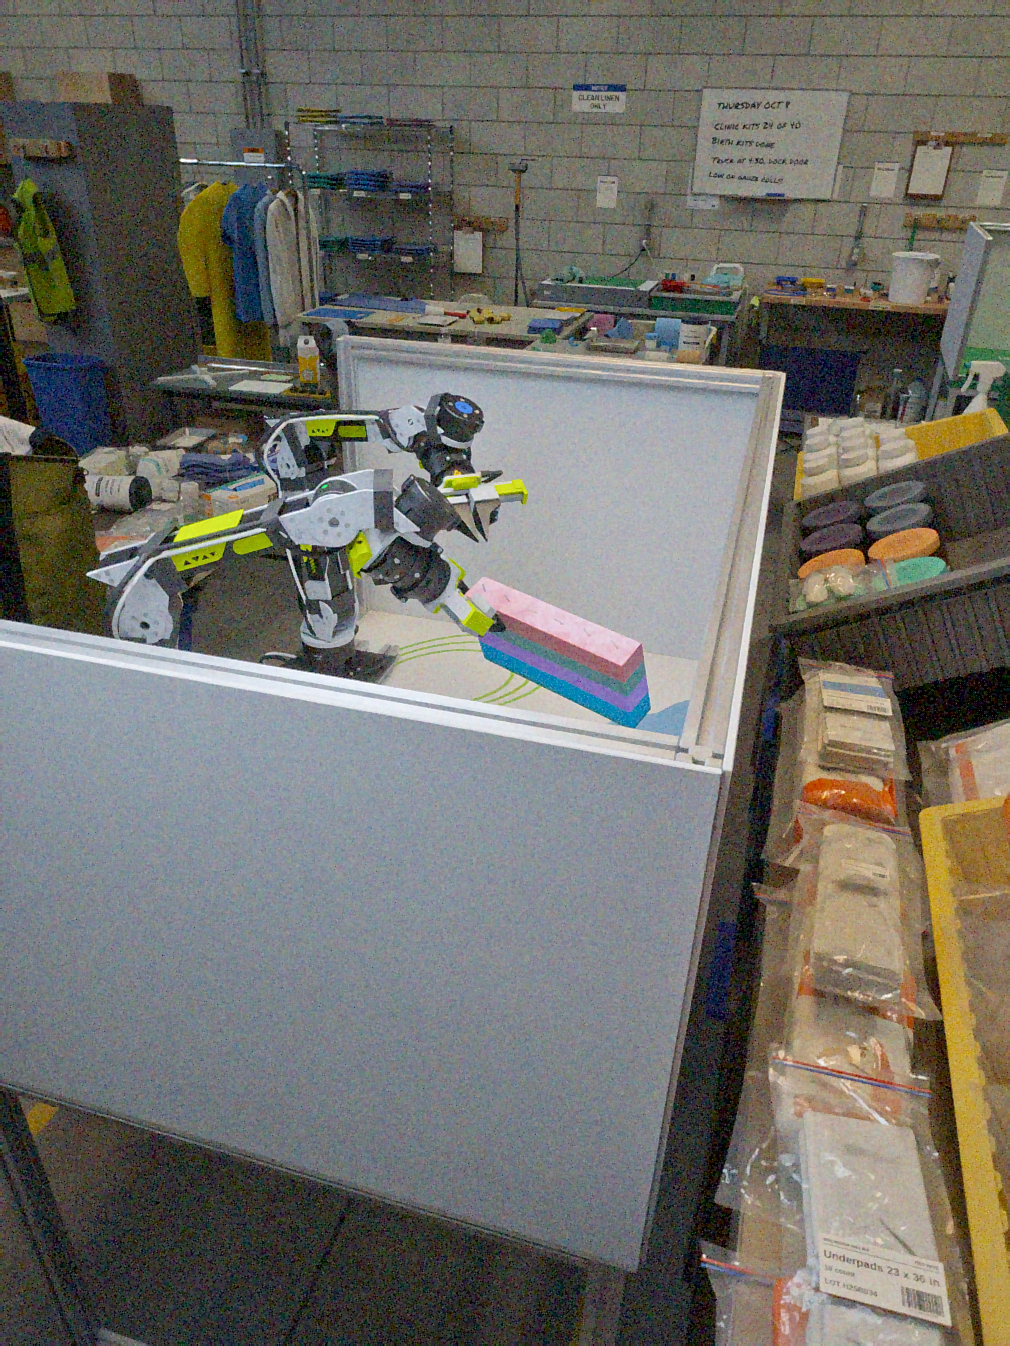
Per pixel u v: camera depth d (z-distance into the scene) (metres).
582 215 6.712
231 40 6.836
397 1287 1.700
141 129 5.475
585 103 6.377
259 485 2.935
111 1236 1.765
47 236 5.175
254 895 0.787
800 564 1.609
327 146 6.987
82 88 6.990
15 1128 1.179
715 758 0.631
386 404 1.832
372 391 1.827
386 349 1.756
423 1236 1.779
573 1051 0.771
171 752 0.734
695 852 0.642
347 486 1.042
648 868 0.659
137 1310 1.657
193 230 5.225
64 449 1.958
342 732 0.677
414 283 7.279
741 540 0.969
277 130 6.984
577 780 0.640
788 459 6.024
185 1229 1.780
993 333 5.601
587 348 4.588
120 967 0.888
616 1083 0.775
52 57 7.257
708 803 0.620
